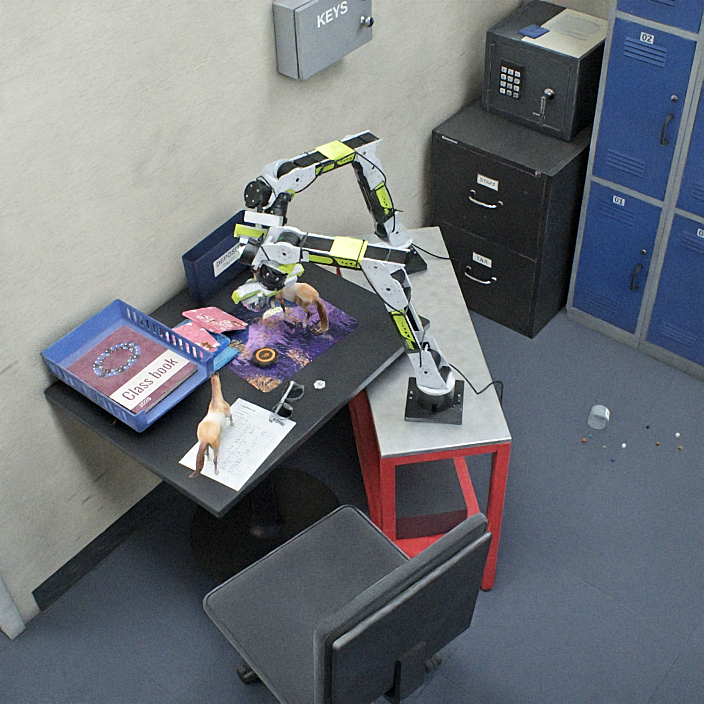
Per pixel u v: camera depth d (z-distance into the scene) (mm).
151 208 2551
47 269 2359
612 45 2962
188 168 2596
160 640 2822
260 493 2923
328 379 2508
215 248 2669
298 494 3169
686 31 2785
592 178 3295
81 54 2164
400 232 2827
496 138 3347
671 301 3375
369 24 2733
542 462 3255
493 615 2853
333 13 2640
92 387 2326
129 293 2624
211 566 2987
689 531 3040
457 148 3369
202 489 2267
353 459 3286
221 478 2288
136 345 2489
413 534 2862
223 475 2295
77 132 2251
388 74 3130
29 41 2043
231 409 2443
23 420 2511
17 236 2243
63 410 2486
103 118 2294
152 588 2948
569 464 3245
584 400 3447
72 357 2490
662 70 2904
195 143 2576
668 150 3047
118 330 2531
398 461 2440
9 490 2578
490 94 3406
